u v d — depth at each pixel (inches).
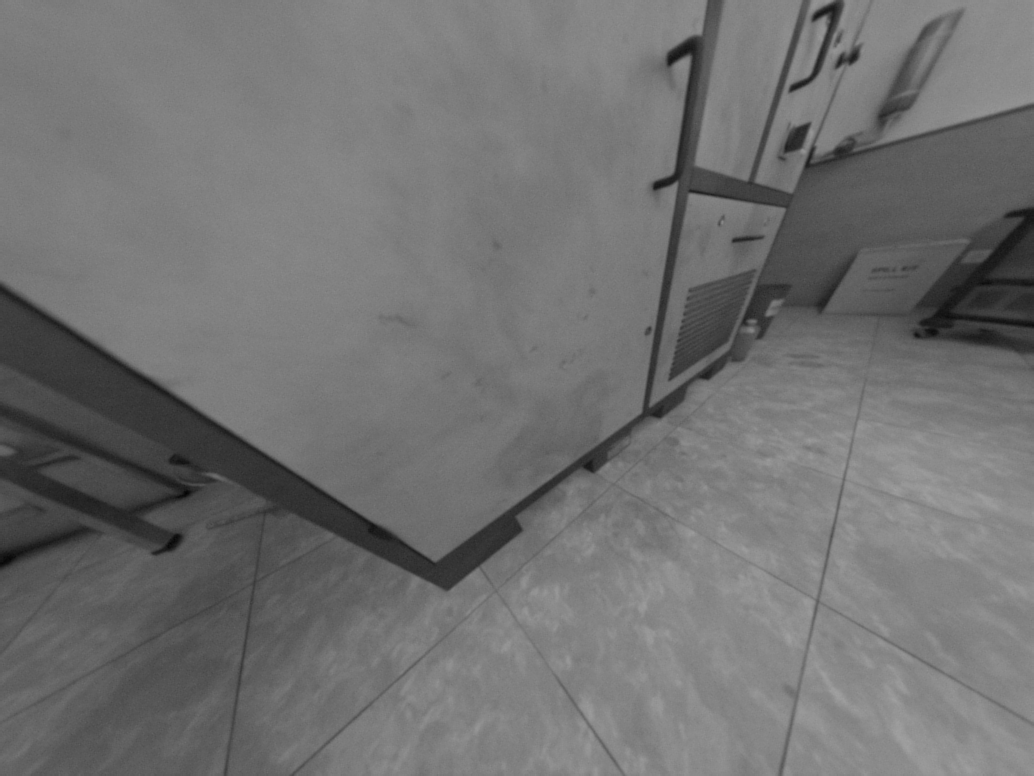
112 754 13.93
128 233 5.16
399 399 10.32
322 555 23.34
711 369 44.23
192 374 6.51
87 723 15.15
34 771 13.71
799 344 56.65
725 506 23.11
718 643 15.12
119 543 27.41
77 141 4.50
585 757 12.13
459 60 7.17
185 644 18.23
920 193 62.09
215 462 7.53
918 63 51.82
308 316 7.46
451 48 6.96
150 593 21.96
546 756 12.28
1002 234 58.18
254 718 14.54
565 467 23.08
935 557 17.75
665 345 25.78
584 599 17.90
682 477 26.68
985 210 57.96
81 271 5.02
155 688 16.23
